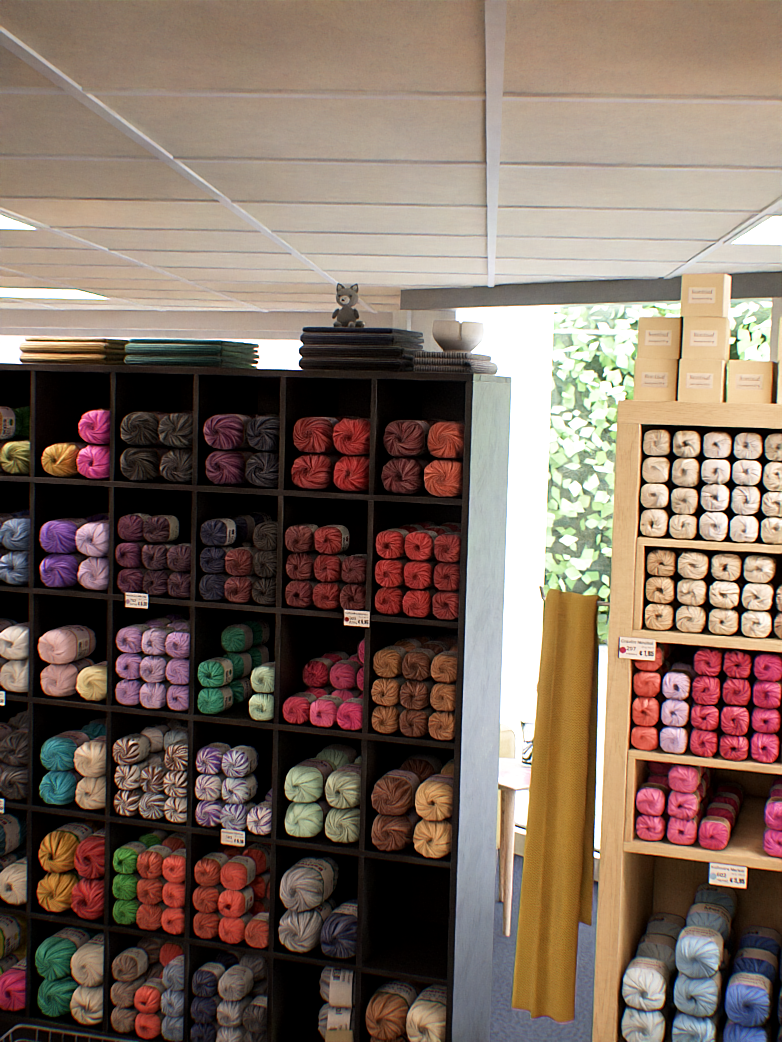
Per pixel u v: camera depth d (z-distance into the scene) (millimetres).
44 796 3739
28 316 8592
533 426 7522
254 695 3534
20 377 4007
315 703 3481
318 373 3413
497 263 4816
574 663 2555
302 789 3498
